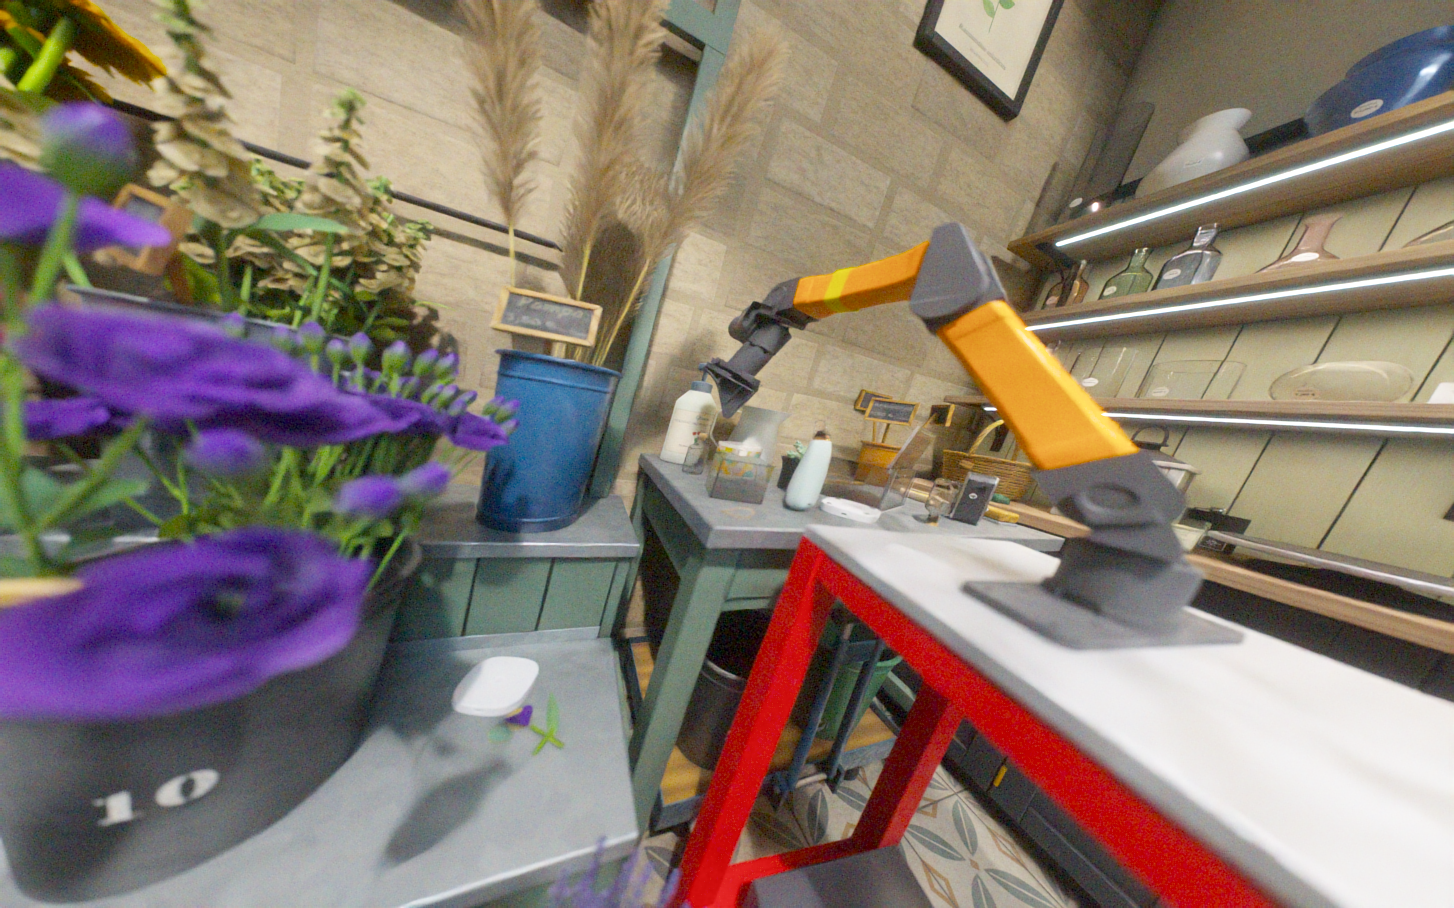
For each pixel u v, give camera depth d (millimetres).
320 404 170
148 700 89
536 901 316
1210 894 111
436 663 472
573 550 512
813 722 573
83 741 202
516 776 355
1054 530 702
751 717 370
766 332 546
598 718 434
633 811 343
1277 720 165
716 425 877
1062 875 647
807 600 339
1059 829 628
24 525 158
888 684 841
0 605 158
